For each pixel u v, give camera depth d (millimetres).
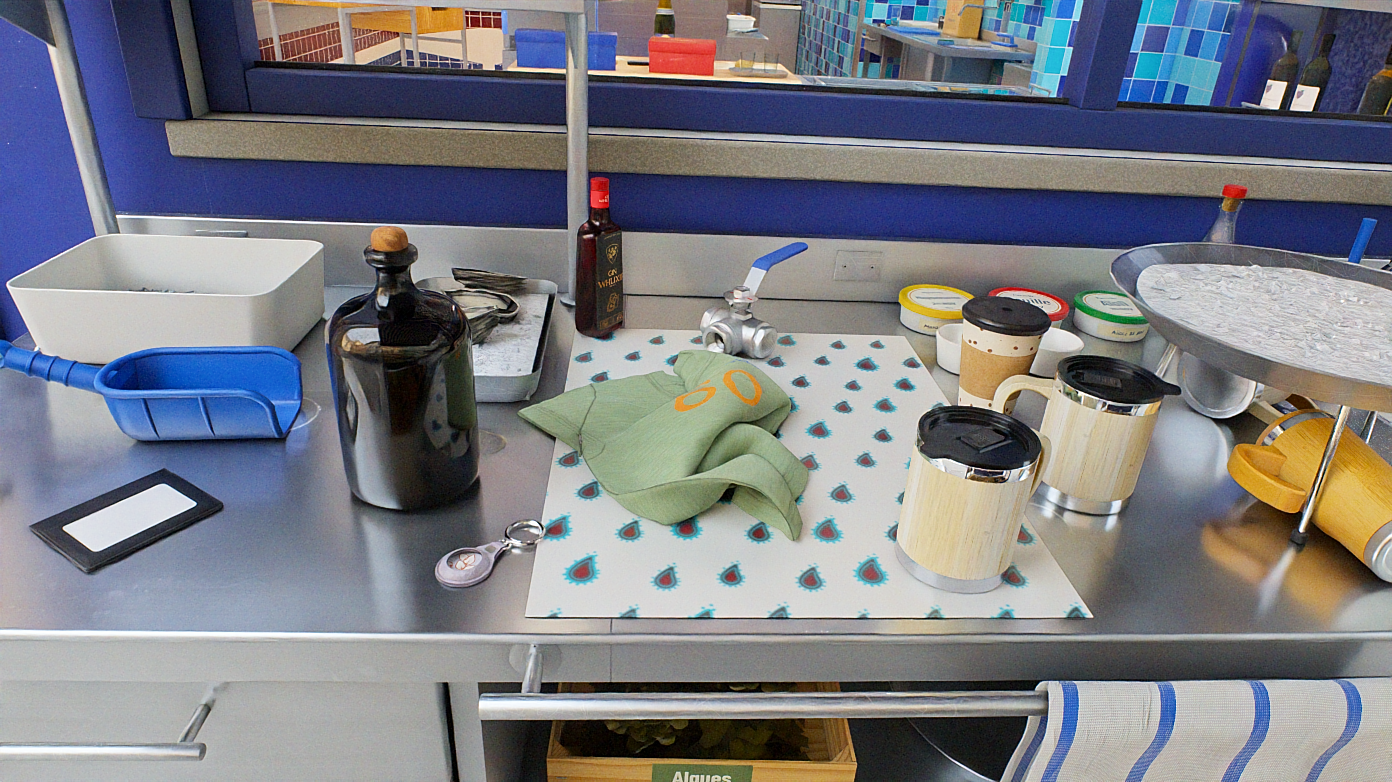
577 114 981
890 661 596
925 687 1046
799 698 546
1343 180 1120
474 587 603
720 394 757
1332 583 656
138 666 562
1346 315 739
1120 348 1053
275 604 577
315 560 619
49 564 599
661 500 663
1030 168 1091
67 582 584
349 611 575
